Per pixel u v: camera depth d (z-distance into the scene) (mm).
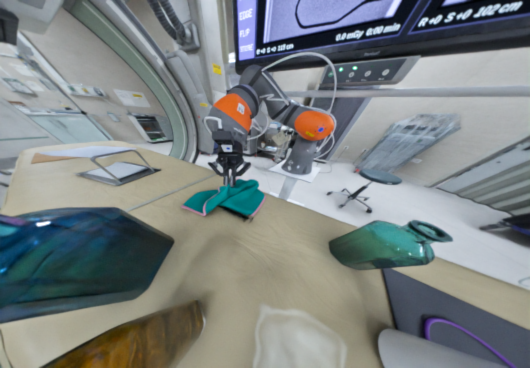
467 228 1227
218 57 1075
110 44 788
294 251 214
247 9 470
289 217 286
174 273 176
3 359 114
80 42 2096
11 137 1377
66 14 1905
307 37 443
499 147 1413
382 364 119
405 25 342
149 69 857
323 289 169
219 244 218
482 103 1480
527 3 263
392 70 396
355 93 490
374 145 2465
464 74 1536
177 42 959
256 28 492
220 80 1198
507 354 127
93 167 456
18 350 115
